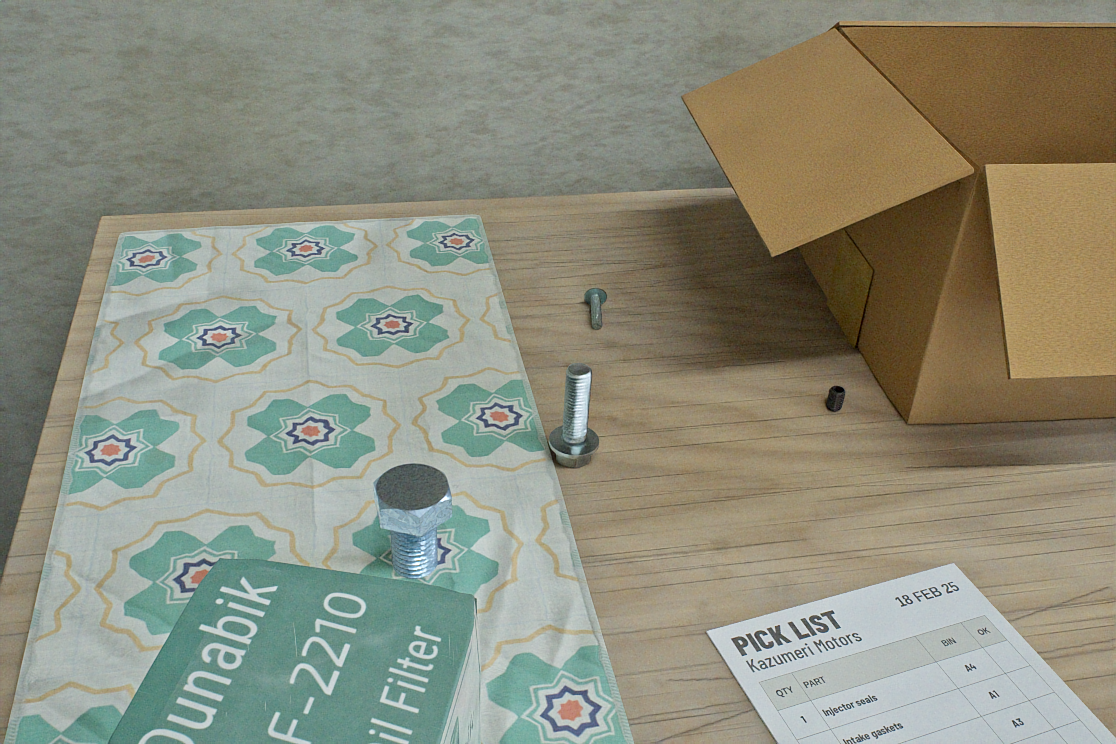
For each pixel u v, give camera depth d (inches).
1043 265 18.81
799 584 18.60
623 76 30.09
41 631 16.99
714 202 30.00
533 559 18.73
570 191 31.77
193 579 17.99
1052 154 27.65
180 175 29.29
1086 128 27.34
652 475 20.69
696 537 19.40
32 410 32.46
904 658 17.35
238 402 21.84
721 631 17.62
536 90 29.85
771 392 23.01
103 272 25.61
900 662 17.28
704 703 16.52
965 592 18.57
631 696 16.56
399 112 29.46
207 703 11.23
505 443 21.20
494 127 30.22
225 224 27.73
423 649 11.92
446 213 28.76
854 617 17.99
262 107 28.68
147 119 28.29
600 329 24.65
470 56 28.97
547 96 30.00
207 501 19.50
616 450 21.24
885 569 18.98
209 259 26.22
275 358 23.11
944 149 19.86
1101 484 21.09
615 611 17.92
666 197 30.11
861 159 20.65
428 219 28.38
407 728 11.09
